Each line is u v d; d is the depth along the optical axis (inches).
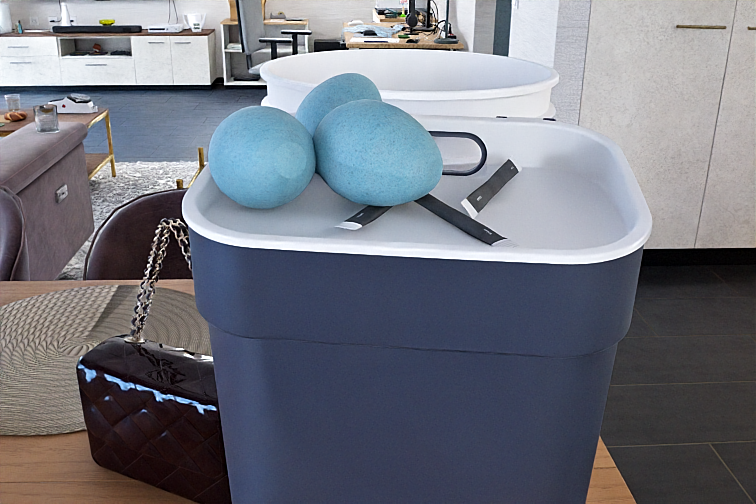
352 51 35.00
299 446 17.32
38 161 96.45
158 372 26.38
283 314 15.73
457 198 18.42
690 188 119.17
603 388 16.92
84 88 273.39
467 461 16.97
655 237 122.03
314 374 16.38
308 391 16.60
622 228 16.58
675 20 109.06
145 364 26.78
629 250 14.82
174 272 57.42
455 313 15.29
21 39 263.09
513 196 18.63
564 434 16.67
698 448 79.59
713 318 108.39
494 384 16.00
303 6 281.44
